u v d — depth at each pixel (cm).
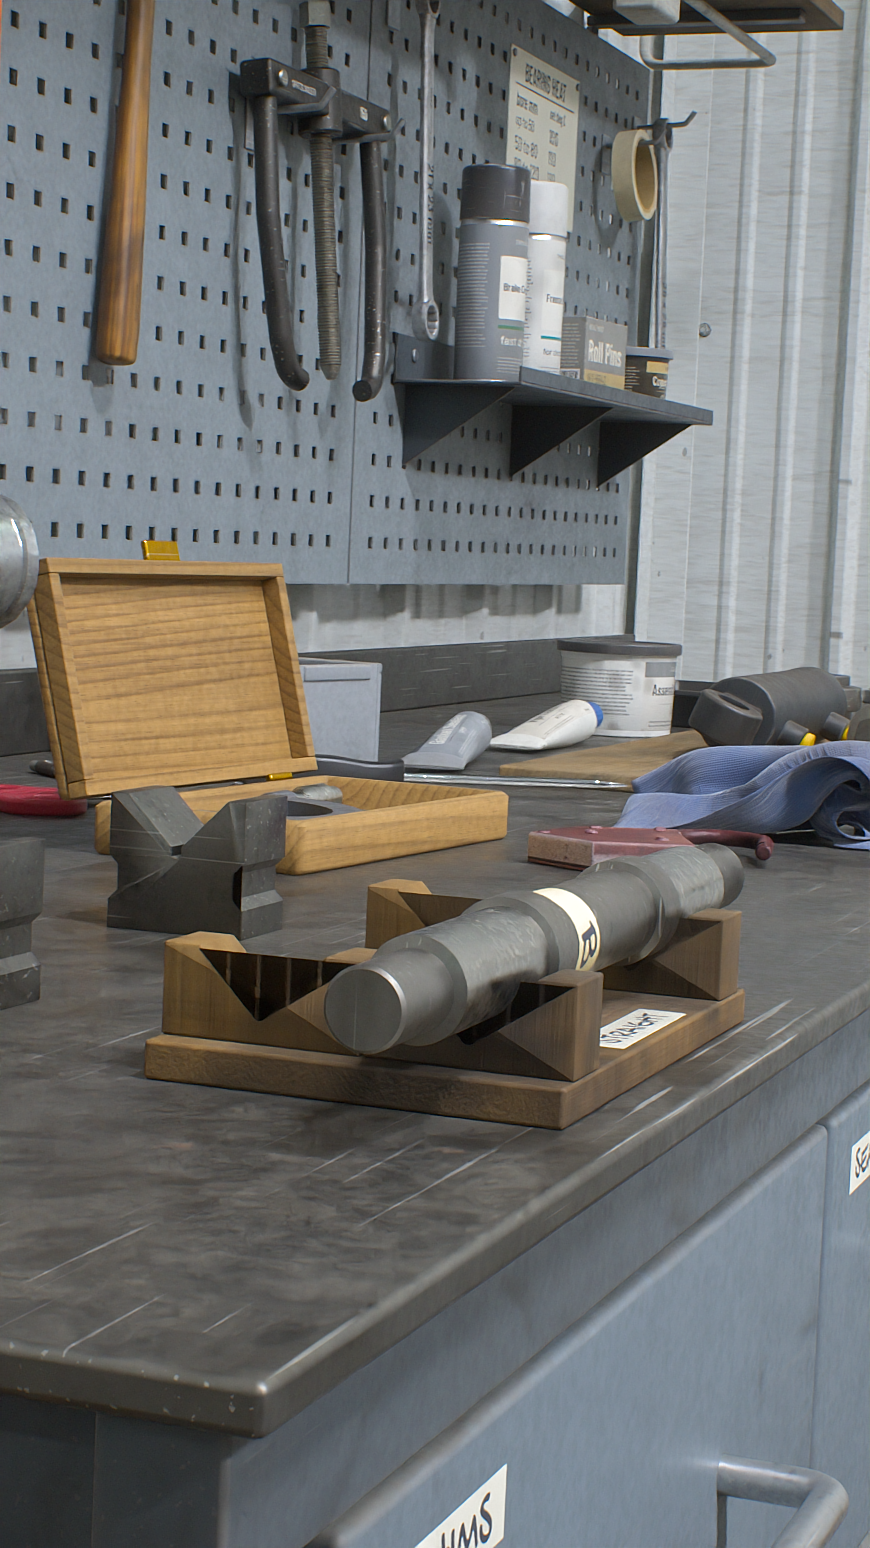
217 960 78.4
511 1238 64.0
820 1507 88.6
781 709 196.3
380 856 133.7
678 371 338.1
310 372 228.0
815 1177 104.2
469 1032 75.7
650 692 230.7
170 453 204.6
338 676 181.1
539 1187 67.4
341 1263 59.5
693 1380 88.6
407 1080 75.5
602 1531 79.6
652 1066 81.9
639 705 230.4
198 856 106.3
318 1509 56.9
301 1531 56.1
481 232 246.5
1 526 111.2
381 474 244.5
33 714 187.7
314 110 211.8
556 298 258.1
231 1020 78.4
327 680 180.3
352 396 236.9
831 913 121.9
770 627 337.8
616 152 293.6
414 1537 64.4
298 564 228.5
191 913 106.6
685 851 94.6
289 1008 77.7
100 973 96.8
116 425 196.2
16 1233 60.8
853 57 330.0
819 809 151.0
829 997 98.5
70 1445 55.3
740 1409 95.1
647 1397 83.3
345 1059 76.6
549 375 248.1
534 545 286.0
